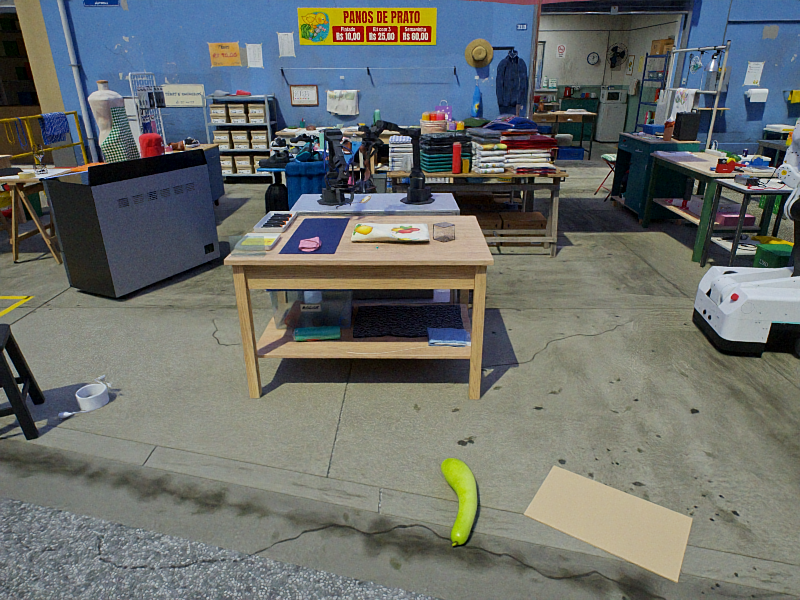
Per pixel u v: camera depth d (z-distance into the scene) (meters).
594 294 3.958
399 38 7.517
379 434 2.445
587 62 11.979
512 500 2.066
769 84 7.671
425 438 2.417
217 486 2.144
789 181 3.146
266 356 2.684
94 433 2.465
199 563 1.808
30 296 3.976
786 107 7.785
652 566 1.780
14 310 3.744
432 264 2.404
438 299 3.500
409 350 2.716
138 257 3.934
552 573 1.765
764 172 4.309
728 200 4.859
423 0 7.335
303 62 7.657
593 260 4.665
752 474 2.192
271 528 1.945
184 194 4.214
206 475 2.202
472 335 2.566
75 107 7.941
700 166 4.612
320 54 7.614
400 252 2.500
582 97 12.035
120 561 1.817
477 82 7.682
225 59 7.658
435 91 7.778
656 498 2.072
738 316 2.977
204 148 6.098
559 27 11.721
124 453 2.332
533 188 4.591
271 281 2.491
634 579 1.743
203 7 7.410
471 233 2.785
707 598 1.679
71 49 7.566
